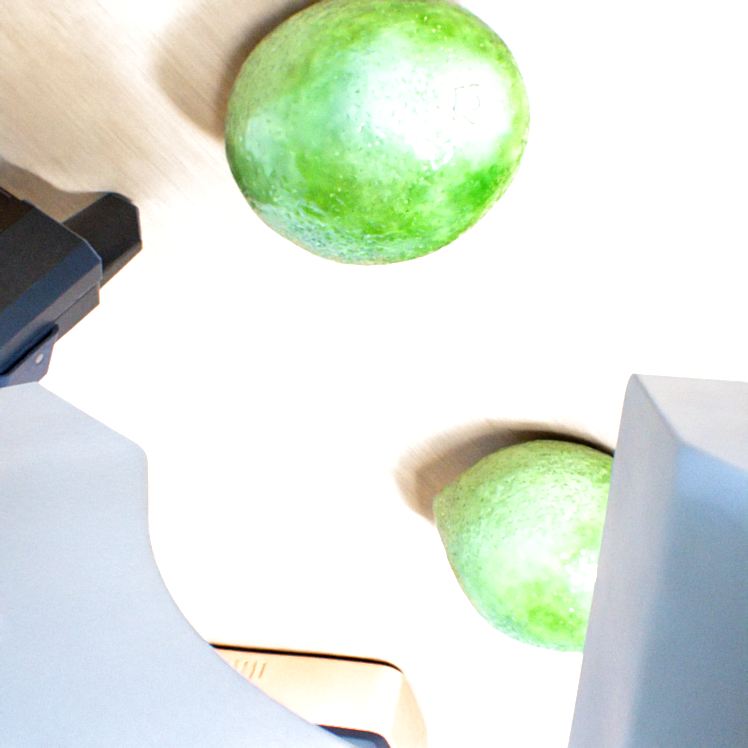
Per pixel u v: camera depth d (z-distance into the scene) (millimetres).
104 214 381
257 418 452
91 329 434
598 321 390
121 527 108
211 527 503
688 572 132
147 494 114
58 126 374
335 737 87
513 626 410
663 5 312
